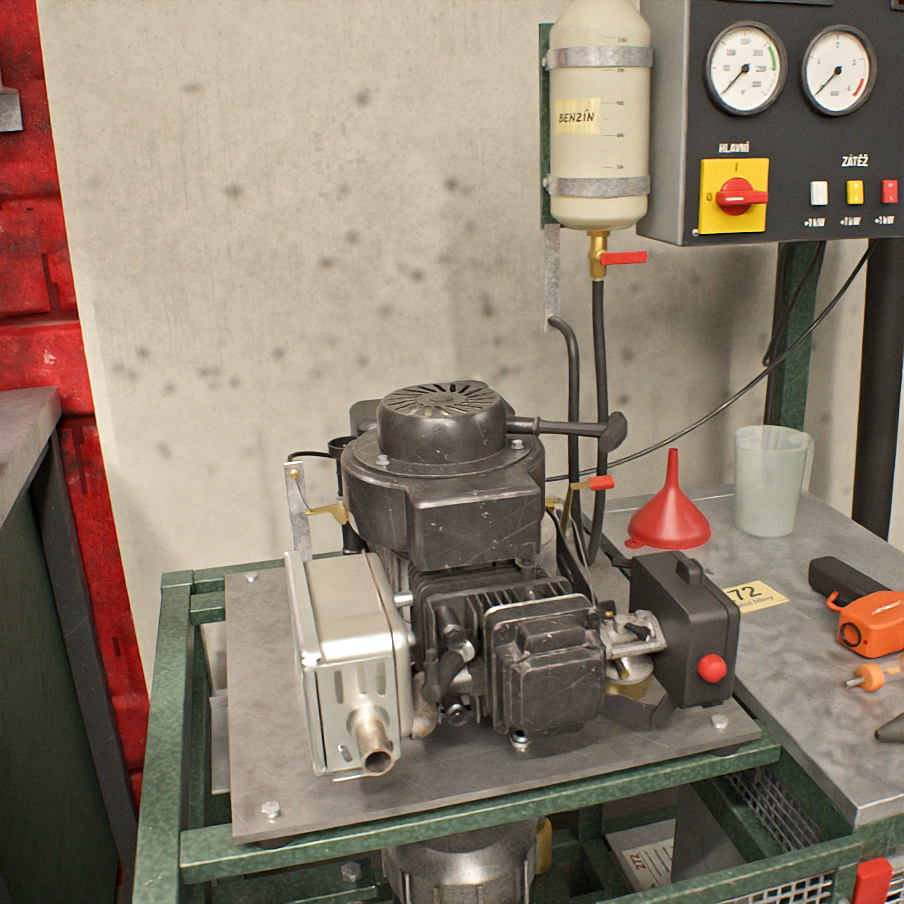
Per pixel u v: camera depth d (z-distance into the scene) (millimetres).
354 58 1175
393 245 1271
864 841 688
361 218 1248
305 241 1238
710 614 700
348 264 1264
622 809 1681
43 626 1170
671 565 771
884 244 1230
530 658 676
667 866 1332
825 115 810
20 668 1037
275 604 996
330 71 1173
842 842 666
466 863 930
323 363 1301
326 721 644
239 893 810
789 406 1226
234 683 854
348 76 1181
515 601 724
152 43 1106
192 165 1168
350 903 832
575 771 728
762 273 1434
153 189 1165
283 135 1185
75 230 1156
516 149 1270
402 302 1301
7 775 927
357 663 635
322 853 691
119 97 1117
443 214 1275
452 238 1289
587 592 834
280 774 731
